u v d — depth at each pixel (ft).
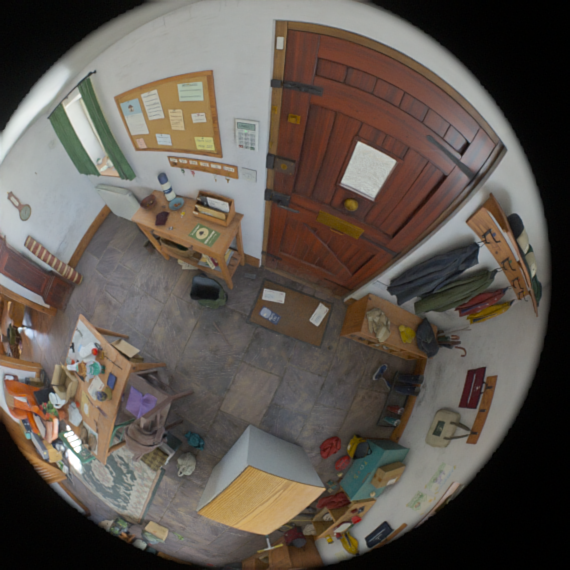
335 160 2.421
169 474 3.716
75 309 5.930
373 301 4.790
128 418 4.522
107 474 2.870
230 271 5.889
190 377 5.372
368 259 4.114
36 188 2.912
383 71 0.795
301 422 4.857
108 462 3.284
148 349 5.623
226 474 2.767
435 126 1.005
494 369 1.408
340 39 0.638
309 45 0.873
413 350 4.202
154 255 6.940
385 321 4.420
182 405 4.984
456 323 3.744
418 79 0.588
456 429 1.663
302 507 1.837
